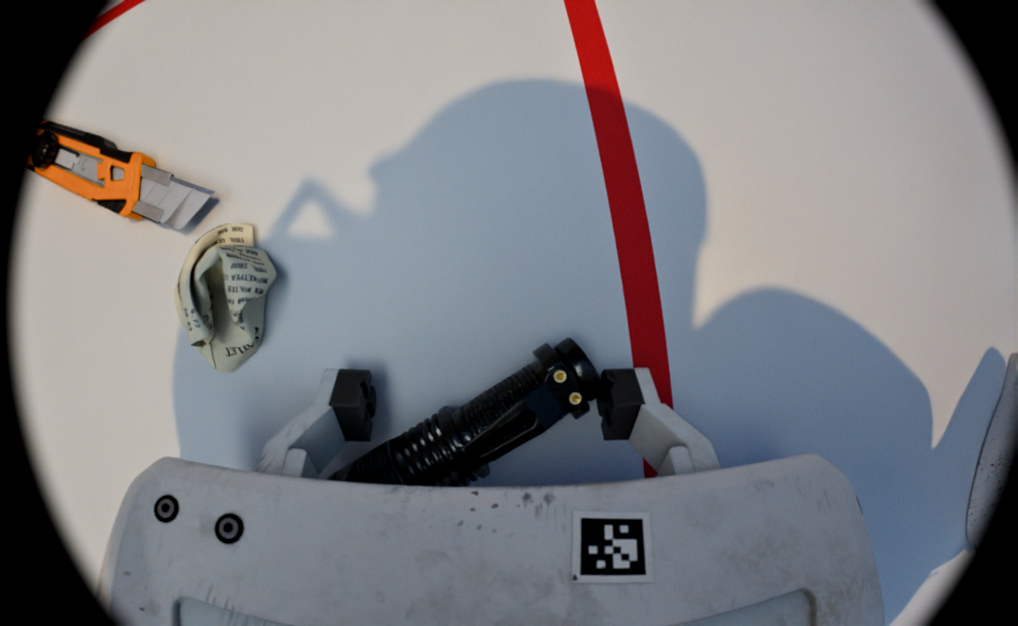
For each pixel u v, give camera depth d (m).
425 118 0.156
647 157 0.163
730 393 0.165
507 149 0.158
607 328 0.160
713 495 0.097
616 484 0.102
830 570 0.077
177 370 0.145
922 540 0.180
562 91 0.160
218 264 0.134
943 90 0.188
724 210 0.166
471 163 0.157
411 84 0.155
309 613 0.070
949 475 0.182
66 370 0.137
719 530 0.090
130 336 0.142
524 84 0.159
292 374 0.150
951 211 0.184
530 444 0.157
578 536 0.090
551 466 0.158
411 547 0.086
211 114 0.147
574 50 0.161
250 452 0.147
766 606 0.075
